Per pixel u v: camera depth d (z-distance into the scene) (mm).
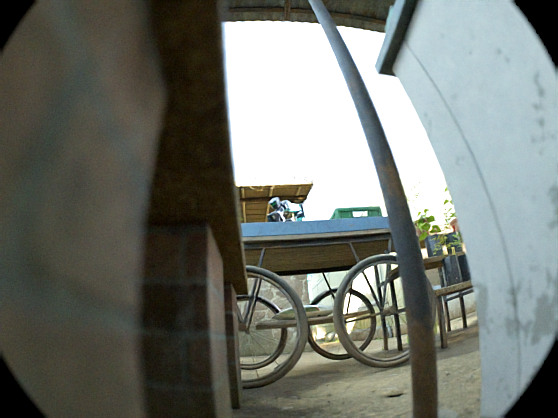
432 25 421
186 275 424
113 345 102
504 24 234
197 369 358
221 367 453
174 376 349
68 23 64
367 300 2104
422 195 4527
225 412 410
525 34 200
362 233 1505
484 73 319
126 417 91
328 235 1489
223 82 224
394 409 515
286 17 1796
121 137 131
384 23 1851
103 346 93
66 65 71
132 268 141
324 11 918
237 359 856
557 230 206
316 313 1557
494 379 274
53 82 66
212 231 508
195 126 267
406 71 566
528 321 238
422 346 413
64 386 57
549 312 200
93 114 99
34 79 55
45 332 57
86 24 77
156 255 434
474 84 351
